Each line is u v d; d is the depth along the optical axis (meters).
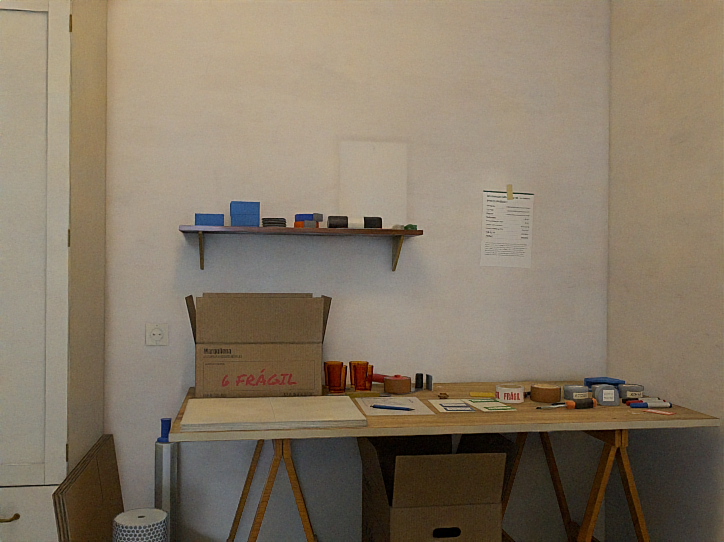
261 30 2.670
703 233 2.298
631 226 2.725
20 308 2.028
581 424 2.062
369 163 2.739
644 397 2.482
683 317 2.399
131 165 2.596
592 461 2.895
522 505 2.847
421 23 2.770
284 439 1.953
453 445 2.799
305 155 2.699
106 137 2.581
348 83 2.724
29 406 2.033
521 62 2.837
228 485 2.658
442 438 2.677
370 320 2.743
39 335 2.037
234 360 2.305
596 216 2.893
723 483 2.192
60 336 2.038
